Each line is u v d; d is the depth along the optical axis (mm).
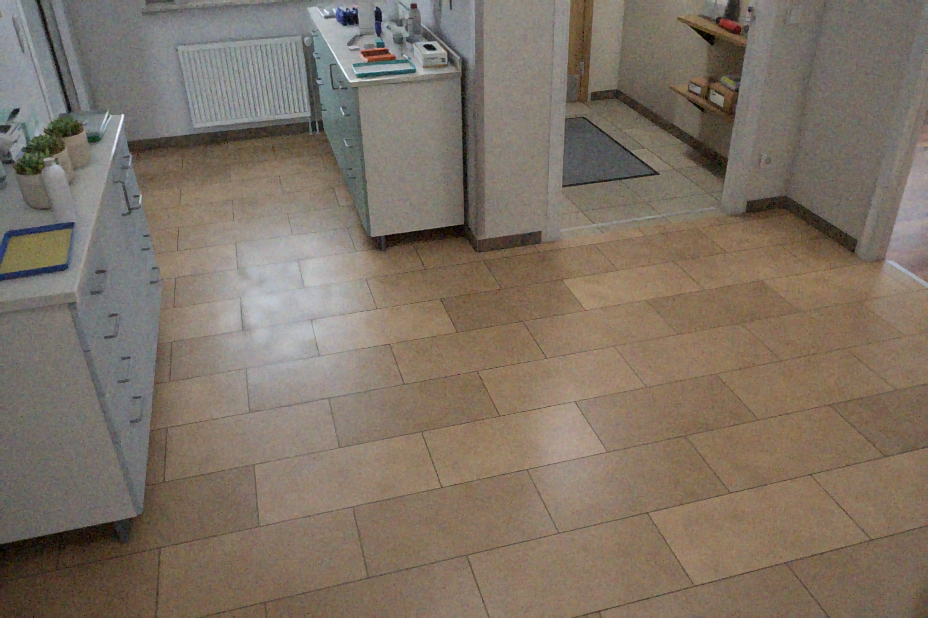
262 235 4341
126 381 2413
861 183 3899
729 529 2486
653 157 5206
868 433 2855
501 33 3582
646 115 5879
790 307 3593
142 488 2511
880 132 3729
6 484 2270
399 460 2787
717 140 5049
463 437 2884
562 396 3076
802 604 2245
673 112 5518
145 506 2625
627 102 6139
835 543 2430
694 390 3090
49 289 2040
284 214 4568
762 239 4172
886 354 3267
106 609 2281
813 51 4063
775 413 2961
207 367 3292
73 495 2350
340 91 4226
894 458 2742
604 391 3097
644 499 2603
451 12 3873
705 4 4787
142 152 5493
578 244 4168
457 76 3781
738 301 3647
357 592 2313
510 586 2319
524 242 4155
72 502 2361
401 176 3969
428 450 2828
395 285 3841
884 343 3335
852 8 3775
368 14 4413
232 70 5350
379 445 2857
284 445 2868
